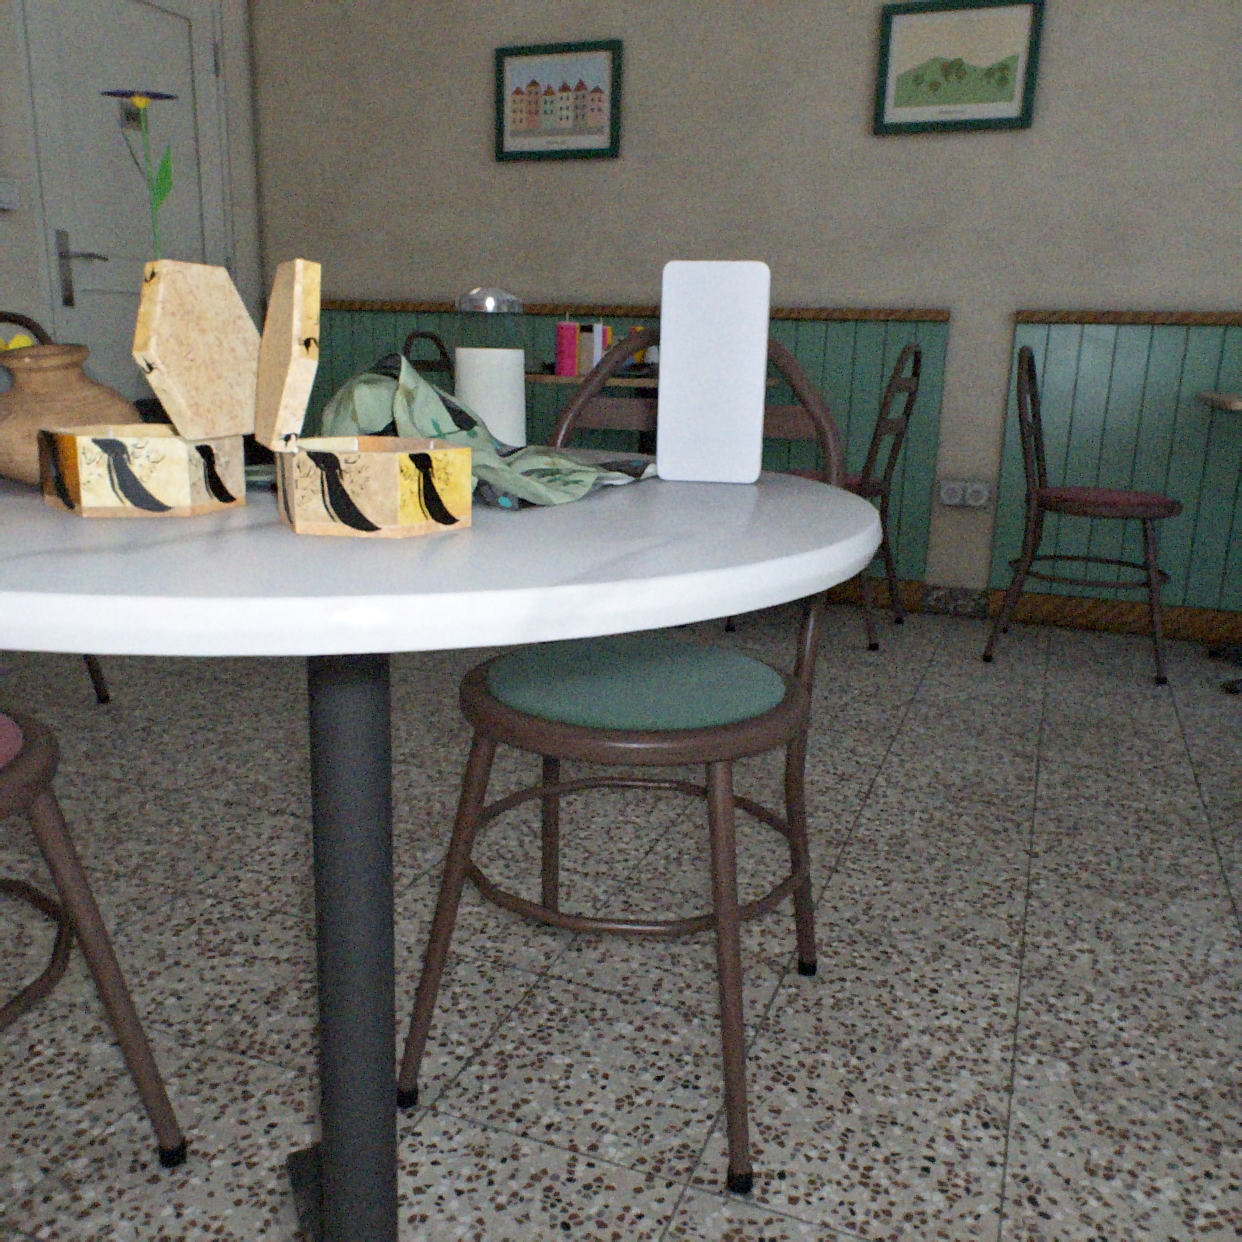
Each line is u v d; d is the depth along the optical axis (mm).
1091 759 2441
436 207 4131
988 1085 1345
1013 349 3533
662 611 470
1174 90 3248
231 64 4187
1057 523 3578
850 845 1980
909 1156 1223
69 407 647
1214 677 3106
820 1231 1116
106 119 3705
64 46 3533
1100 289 3414
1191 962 1634
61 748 2334
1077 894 1827
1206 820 2137
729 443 795
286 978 1523
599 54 3797
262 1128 1238
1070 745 2525
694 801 2150
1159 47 3240
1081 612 3601
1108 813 2155
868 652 3254
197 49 4029
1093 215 3381
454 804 2104
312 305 514
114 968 1122
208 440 597
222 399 592
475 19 3936
